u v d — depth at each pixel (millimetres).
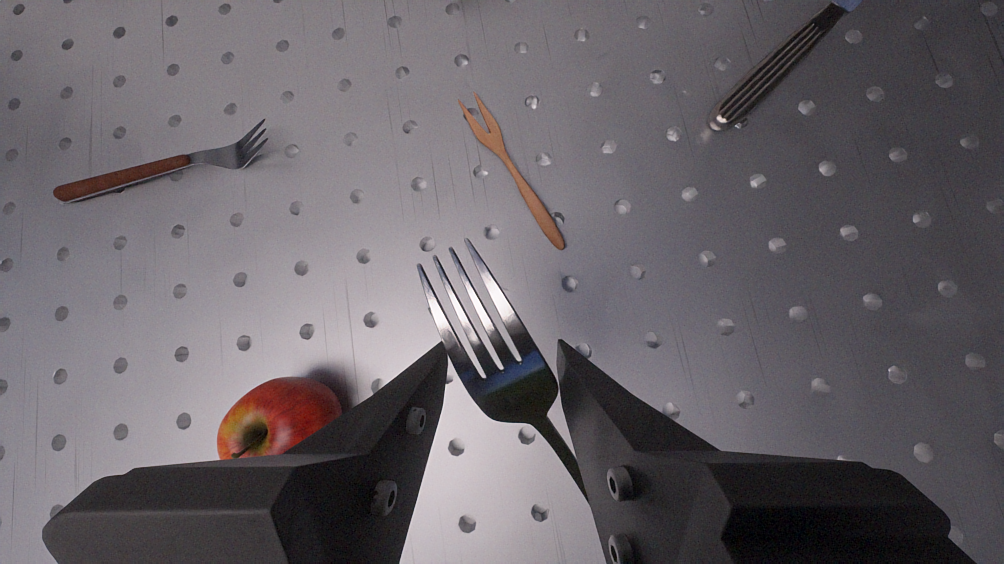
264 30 324
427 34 311
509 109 296
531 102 306
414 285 279
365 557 68
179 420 279
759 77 267
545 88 296
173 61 325
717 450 68
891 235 260
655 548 62
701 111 284
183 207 303
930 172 265
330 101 308
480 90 300
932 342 248
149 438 276
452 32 310
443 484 256
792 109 279
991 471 234
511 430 258
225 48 324
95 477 274
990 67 273
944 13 282
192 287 292
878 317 253
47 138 322
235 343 282
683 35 295
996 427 238
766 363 253
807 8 291
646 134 284
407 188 292
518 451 256
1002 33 277
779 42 288
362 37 315
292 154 313
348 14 320
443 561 249
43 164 319
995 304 249
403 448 84
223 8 334
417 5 316
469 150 293
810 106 282
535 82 298
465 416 262
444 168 292
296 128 307
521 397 117
